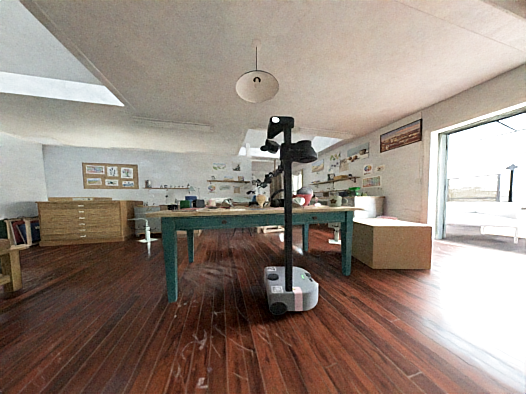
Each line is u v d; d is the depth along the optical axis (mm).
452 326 747
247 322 786
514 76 1608
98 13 1099
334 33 1249
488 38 1302
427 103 2185
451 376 538
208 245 2148
